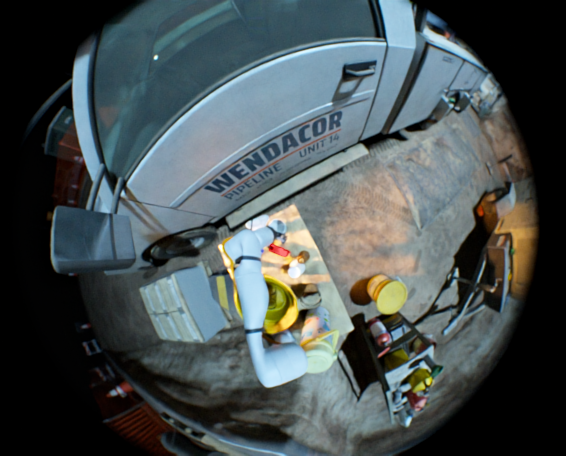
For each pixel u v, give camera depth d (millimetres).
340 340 1157
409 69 290
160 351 1646
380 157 1372
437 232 1101
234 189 909
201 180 661
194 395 718
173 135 370
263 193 1276
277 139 646
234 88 322
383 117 714
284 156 810
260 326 270
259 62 269
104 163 291
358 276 1361
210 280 1471
